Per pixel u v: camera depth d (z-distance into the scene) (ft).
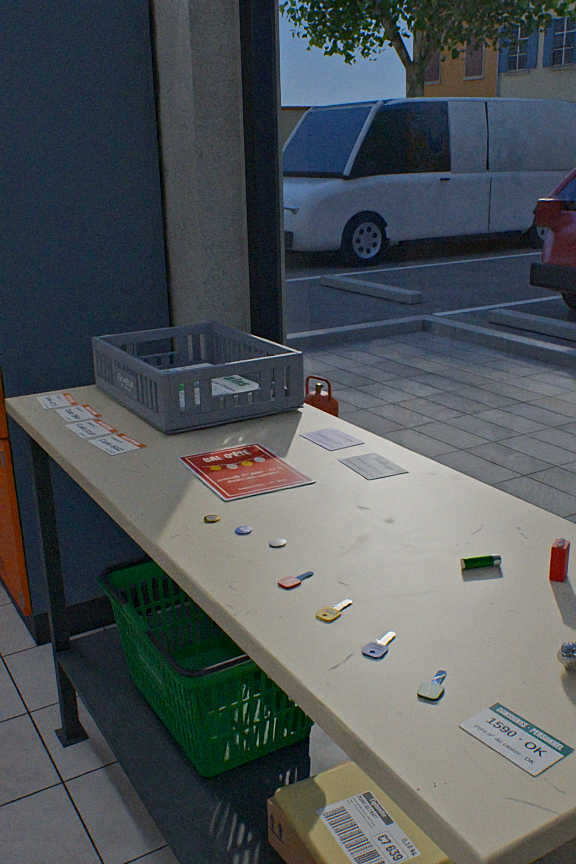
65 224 7.309
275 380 5.509
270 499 4.248
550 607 3.206
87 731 6.967
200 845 4.737
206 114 7.020
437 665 2.864
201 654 6.507
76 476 4.753
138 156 7.481
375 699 2.695
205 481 4.477
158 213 7.706
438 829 2.224
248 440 5.115
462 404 15.500
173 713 5.393
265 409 5.514
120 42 7.159
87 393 6.186
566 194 21.827
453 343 20.264
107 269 7.597
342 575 3.479
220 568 3.560
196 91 6.928
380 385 16.845
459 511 4.062
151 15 7.335
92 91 7.144
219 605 3.276
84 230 7.405
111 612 8.507
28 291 7.293
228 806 5.014
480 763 2.407
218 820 4.911
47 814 6.101
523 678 2.785
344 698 2.703
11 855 5.752
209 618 6.519
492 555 3.518
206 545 3.769
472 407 15.311
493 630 3.063
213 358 6.657
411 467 4.629
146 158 7.522
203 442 5.097
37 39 6.826
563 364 17.996
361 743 2.504
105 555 8.311
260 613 3.208
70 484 7.937
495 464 12.568
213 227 7.307
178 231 7.646
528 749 2.453
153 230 7.723
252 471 4.600
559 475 12.101
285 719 5.746
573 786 2.313
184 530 3.923
